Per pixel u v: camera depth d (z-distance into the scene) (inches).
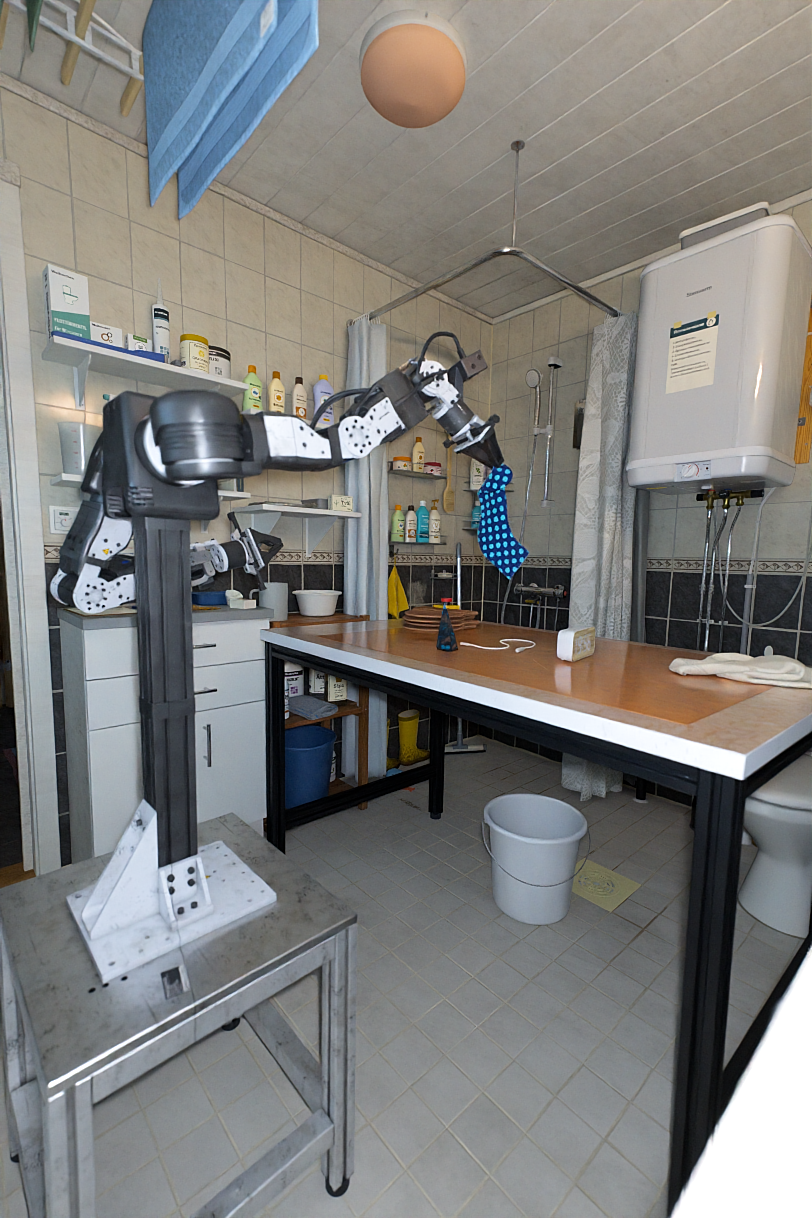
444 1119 39.45
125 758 60.63
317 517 85.47
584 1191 35.34
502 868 59.60
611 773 91.76
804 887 59.81
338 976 32.68
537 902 59.22
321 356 86.92
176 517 29.54
